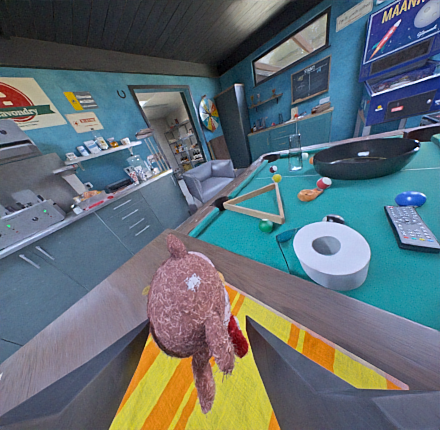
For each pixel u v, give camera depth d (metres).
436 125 0.665
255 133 3.130
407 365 0.151
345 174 0.561
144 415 0.180
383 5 1.746
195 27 1.874
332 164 0.577
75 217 1.235
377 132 2.351
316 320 0.204
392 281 0.264
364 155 0.692
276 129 2.849
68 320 0.351
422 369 0.146
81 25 1.338
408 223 0.327
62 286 1.240
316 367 0.054
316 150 0.939
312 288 0.239
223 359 0.053
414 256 0.286
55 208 1.253
